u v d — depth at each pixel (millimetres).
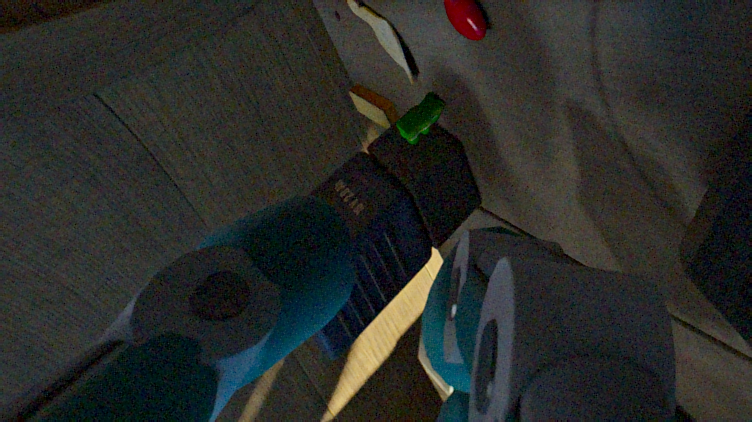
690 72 179
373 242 321
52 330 440
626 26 192
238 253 85
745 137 131
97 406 67
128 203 451
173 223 466
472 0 257
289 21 525
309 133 538
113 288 451
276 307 83
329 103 551
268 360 85
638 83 201
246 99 499
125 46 413
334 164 554
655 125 205
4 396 436
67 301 441
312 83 540
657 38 183
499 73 280
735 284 156
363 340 573
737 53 161
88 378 69
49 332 439
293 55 528
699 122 187
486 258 78
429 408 624
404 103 417
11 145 424
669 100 193
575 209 287
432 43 325
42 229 432
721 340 240
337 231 100
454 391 112
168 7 427
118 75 412
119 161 447
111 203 446
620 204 251
